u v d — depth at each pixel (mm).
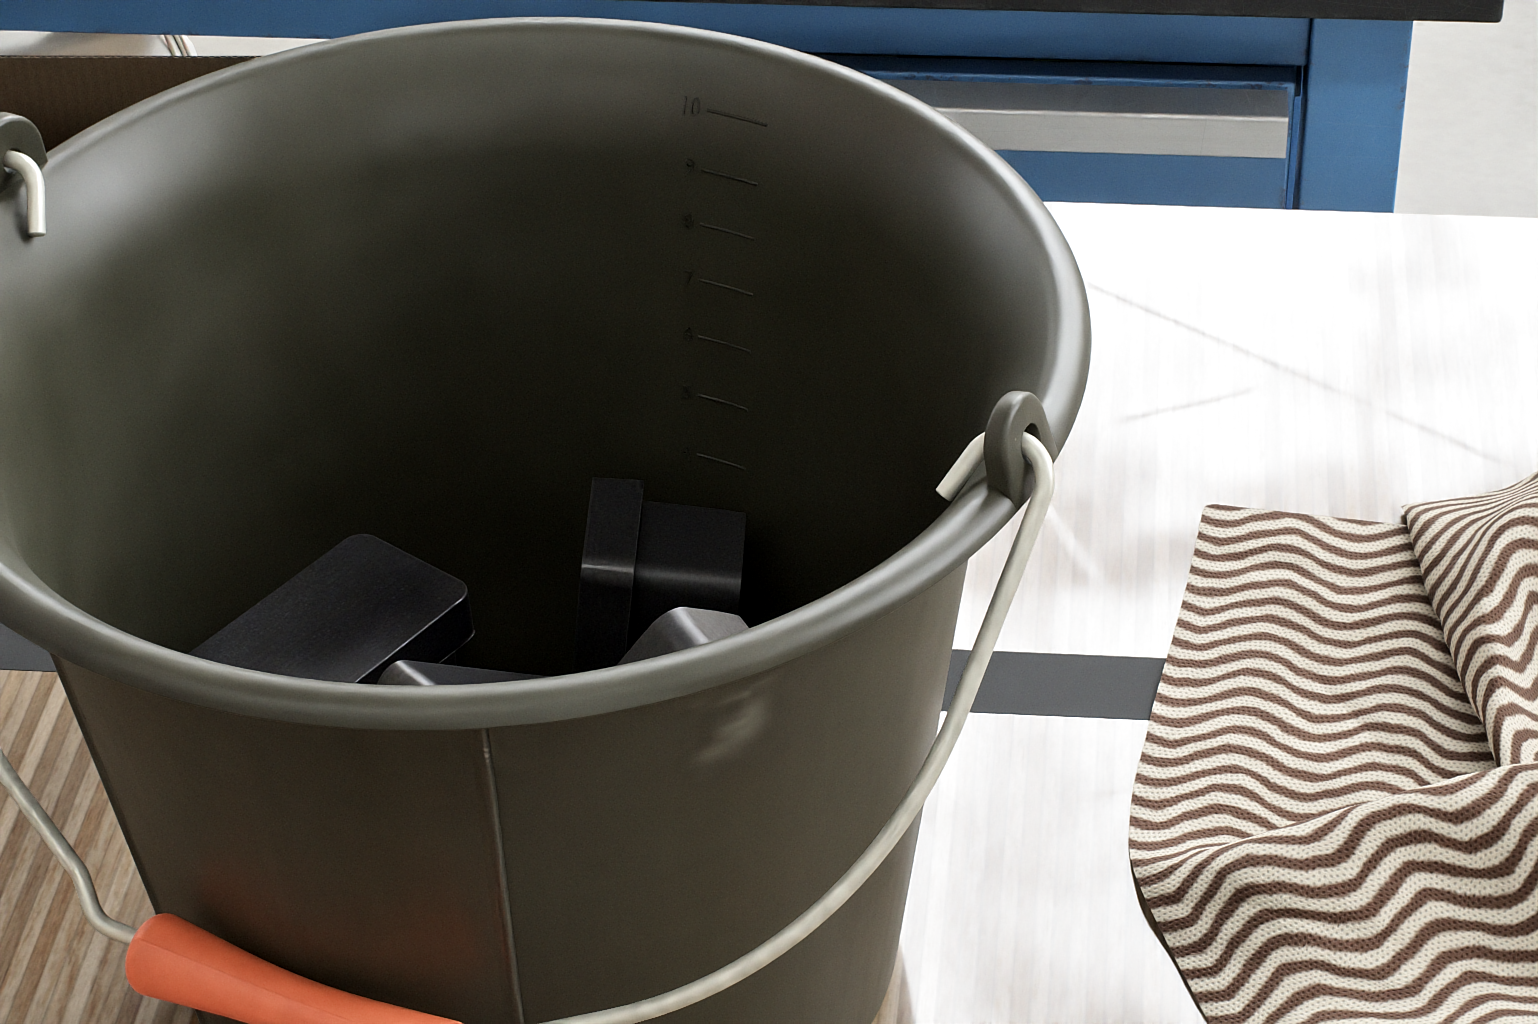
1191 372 1267
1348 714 1110
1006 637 1148
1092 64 1726
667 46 1008
